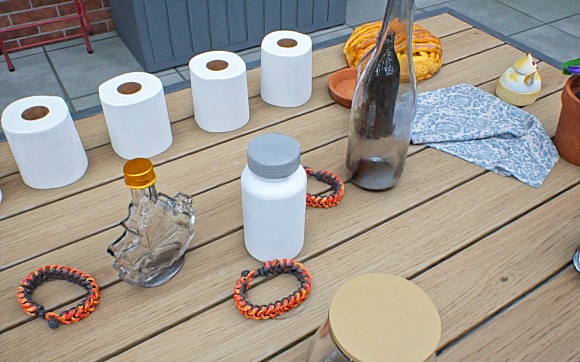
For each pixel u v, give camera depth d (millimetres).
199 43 2419
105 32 2714
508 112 896
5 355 548
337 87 954
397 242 680
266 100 923
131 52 2517
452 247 675
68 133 716
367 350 415
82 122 869
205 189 752
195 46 2417
